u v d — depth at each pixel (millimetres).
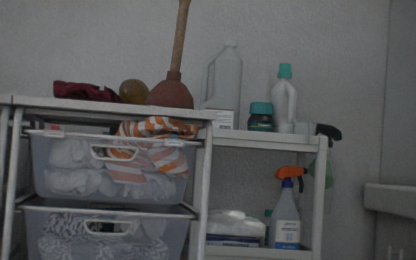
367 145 2374
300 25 2362
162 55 2298
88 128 2258
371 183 2329
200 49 2315
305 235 2334
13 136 1525
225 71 2100
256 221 2045
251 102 2131
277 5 2354
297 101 2349
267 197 2323
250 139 2019
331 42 2373
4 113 1529
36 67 2245
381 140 2380
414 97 2397
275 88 2173
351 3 2387
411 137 2390
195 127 1581
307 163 2345
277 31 2351
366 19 2391
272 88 2340
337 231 2348
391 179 2375
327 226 2344
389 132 2381
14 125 1526
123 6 2289
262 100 2334
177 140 1554
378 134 2380
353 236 2354
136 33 2290
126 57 2283
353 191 2361
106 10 2281
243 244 2021
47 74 2249
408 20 2406
